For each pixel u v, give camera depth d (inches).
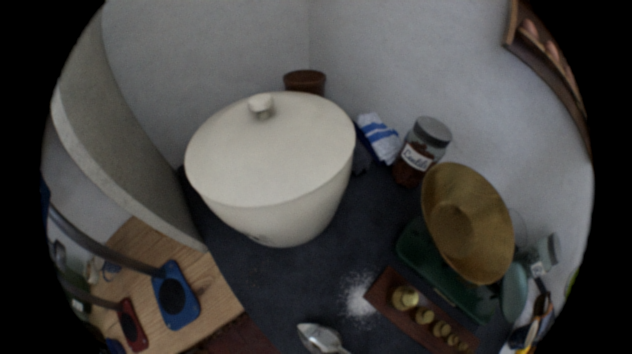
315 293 10.12
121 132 6.43
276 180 6.26
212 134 7.61
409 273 10.71
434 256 10.29
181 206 12.33
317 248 12.11
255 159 6.52
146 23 5.47
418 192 15.21
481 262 5.98
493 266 5.24
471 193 8.54
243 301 9.47
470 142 11.95
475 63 7.84
